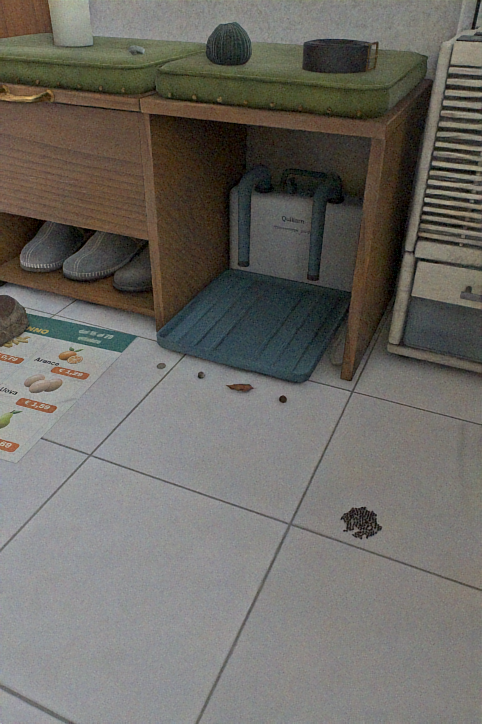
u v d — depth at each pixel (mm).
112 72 875
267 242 1215
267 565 686
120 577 671
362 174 1191
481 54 757
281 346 1053
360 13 1046
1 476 800
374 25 1047
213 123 1084
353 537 721
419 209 891
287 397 952
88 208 1027
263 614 635
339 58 786
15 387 965
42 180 1037
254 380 990
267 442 862
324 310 1163
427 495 780
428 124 826
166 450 846
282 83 785
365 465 825
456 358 998
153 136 911
